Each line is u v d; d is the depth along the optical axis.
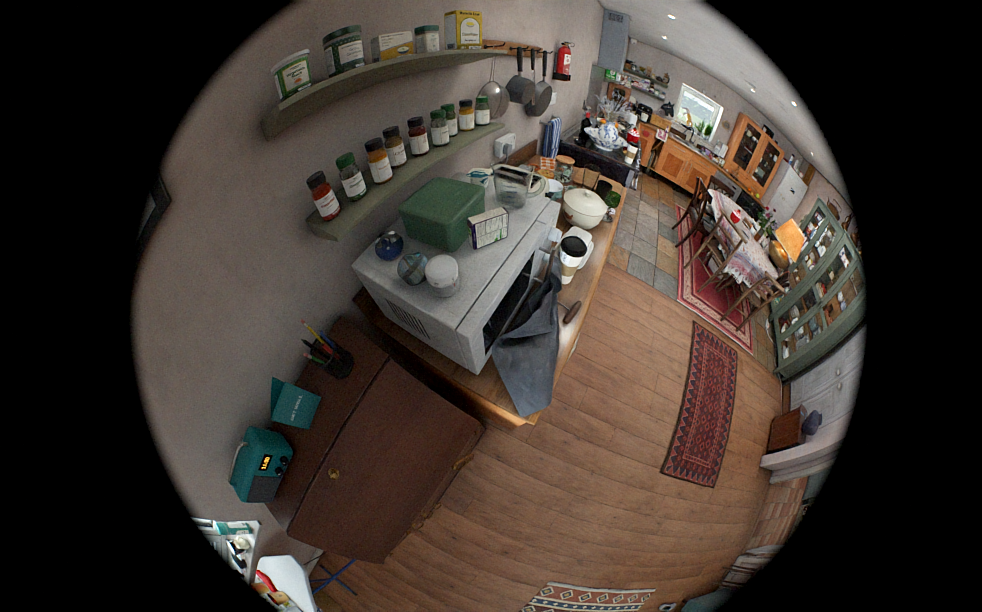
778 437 0.859
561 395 1.504
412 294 0.469
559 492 1.177
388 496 0.495
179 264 0.107
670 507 0.996
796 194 1.039
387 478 0.504
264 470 0.272
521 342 0.670
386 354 0.560
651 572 0.678
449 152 0.498
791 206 1.270
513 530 1.046
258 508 0.304
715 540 0.640
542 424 1.411
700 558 0.579
